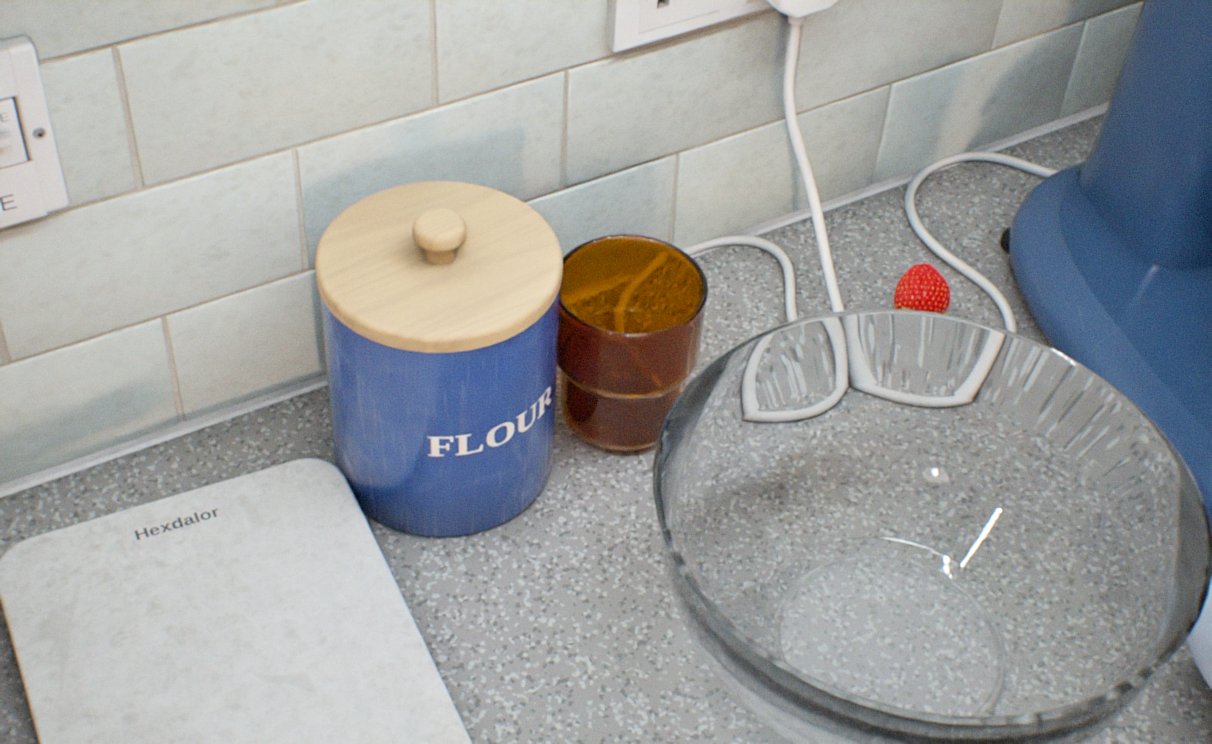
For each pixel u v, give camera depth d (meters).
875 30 1.010
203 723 0.771
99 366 0.869
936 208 1.091
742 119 0.998
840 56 1.008
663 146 0.978
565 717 0.802
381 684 0.789
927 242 1.060
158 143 0.805
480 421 0.824
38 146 0.763
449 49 0.857
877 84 1.041
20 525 0.872
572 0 0.878
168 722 0.771
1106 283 0.989
